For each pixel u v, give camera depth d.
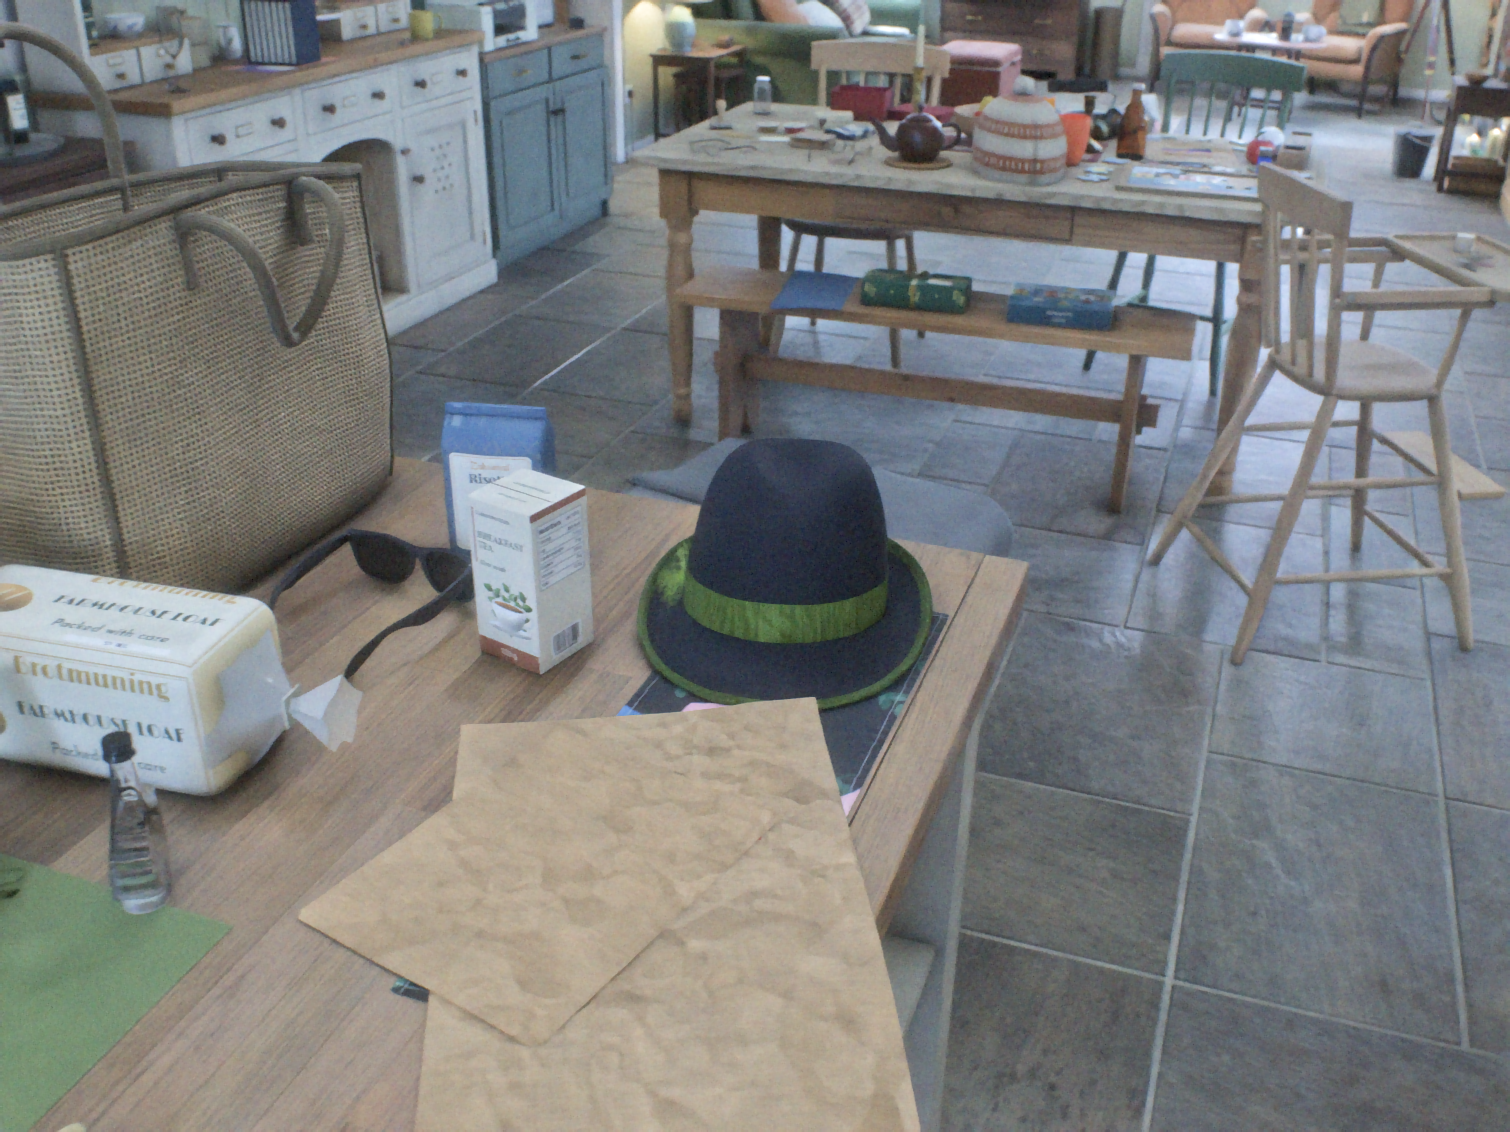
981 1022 2.023
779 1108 0.742
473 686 1.111
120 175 1.258
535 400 4.218
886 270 3.624
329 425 1.303
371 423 1.358
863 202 3.599
